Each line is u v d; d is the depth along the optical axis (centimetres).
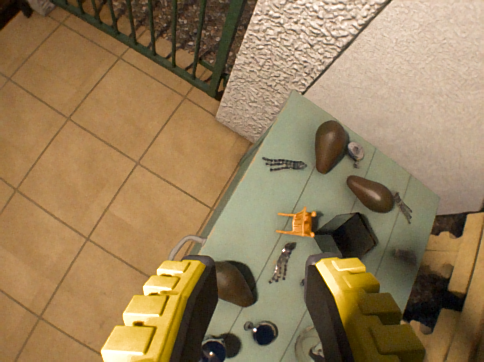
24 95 97.6
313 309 9.2
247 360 49.4
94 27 110.0
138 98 108.5
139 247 97.8
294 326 52.8
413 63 48.3
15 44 100.2
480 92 44.6
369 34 48.2
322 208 59.3
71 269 90.5
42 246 89.5
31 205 91.2
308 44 56.7
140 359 5.6
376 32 47.1
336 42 52.5
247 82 80.4
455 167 65.4
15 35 100.8
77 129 100.5
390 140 71.3
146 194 102.1
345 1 43.8
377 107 63.8
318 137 58.0
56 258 89.9
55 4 100.1
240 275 47.2
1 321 80.5
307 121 62.7
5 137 93.0
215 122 114.2
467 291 53.0
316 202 59.2
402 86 54.5
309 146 61.5
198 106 114.1
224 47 77.5
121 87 107.7
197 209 105.5
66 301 87.8
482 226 58.1
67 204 94.5
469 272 55.1
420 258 63.1
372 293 7.6
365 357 5.5
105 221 96.7
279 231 55.4
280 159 58.8
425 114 57.1
